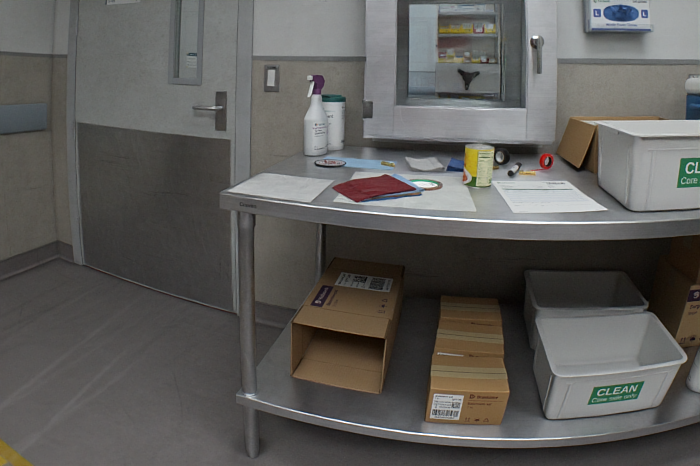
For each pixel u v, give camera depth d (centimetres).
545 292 129.5
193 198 187.7
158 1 198.1
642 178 70.6
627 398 68.6
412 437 79.0
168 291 191.4
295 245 172.0
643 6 126.3
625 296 111.2
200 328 165.5
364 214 84.0
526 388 89.8
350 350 116.4
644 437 74.3
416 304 144.7
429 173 117.0
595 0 132.4
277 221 175.0
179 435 100.0
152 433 98.8
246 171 179.2
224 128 183.1
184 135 190.2
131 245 199.3
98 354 135.5
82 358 130.7
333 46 170.3
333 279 129.7
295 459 94.1
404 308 142.2
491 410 78.4
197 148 187.8
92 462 80.1
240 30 182.6
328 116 153.5
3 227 184.3
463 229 77.5
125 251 200.6
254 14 182.1
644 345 86.6
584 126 116.6
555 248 139.0
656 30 130.3
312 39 173.3
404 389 96.7
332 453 96.9
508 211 80.6
